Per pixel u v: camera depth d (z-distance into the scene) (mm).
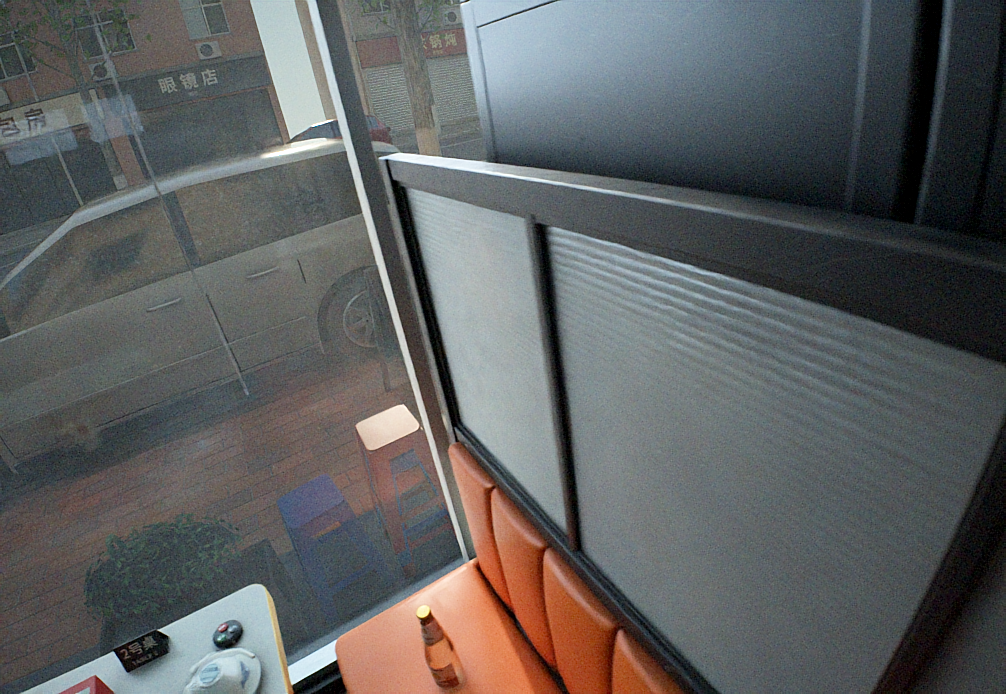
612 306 506
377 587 1871
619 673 725
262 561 1751
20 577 2085
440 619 1238
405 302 1250
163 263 2666
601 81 516
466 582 1337
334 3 947
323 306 3289
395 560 1975
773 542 421
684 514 526
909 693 326
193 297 2740
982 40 240
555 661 1067
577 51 529
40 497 2621
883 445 302
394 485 1750
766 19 346
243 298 2885
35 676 1625
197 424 3101
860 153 325
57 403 2517
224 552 1523
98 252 2534
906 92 286
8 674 1629
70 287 2472
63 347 2461
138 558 1388
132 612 1573
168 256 2678
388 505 1750
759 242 313
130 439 3051
